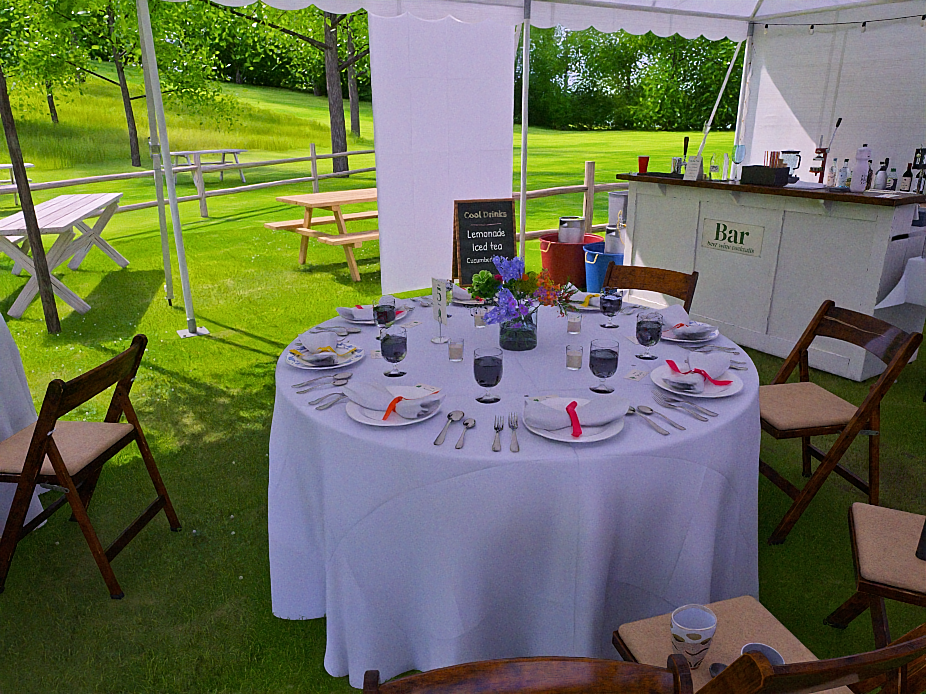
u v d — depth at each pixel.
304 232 6.735
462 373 2.009
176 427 3.408
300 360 2.106
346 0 4.885
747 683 0.935
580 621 1.597
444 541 1.577
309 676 1.883
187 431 3.362
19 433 2.322
